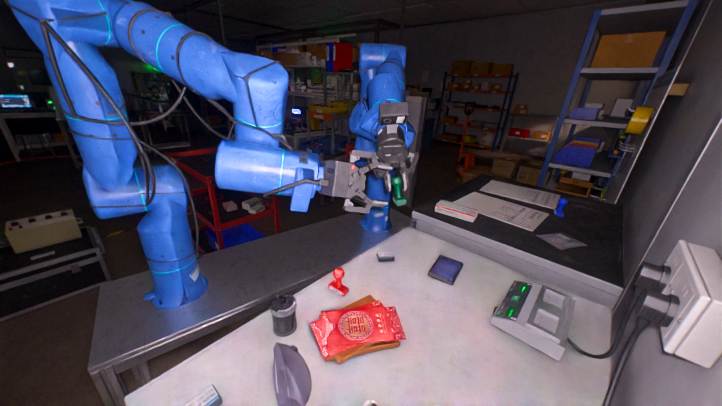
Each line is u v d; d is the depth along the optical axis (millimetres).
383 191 1259
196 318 804
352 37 9211
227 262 1054
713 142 565
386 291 701
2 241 1876
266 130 540
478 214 1020
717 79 712
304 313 623
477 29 6679
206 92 520
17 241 1725
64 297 1799
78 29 507
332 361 518
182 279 836
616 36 1800
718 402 282
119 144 636
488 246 868
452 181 4452
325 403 451
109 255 2247
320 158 3105
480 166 4869
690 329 314
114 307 830
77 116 571
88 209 2978
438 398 466
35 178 3747
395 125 669
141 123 608
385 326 567
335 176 487
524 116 6167
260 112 505
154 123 8410
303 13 6944
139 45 511
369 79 1095
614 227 971
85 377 1349
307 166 540
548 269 768
